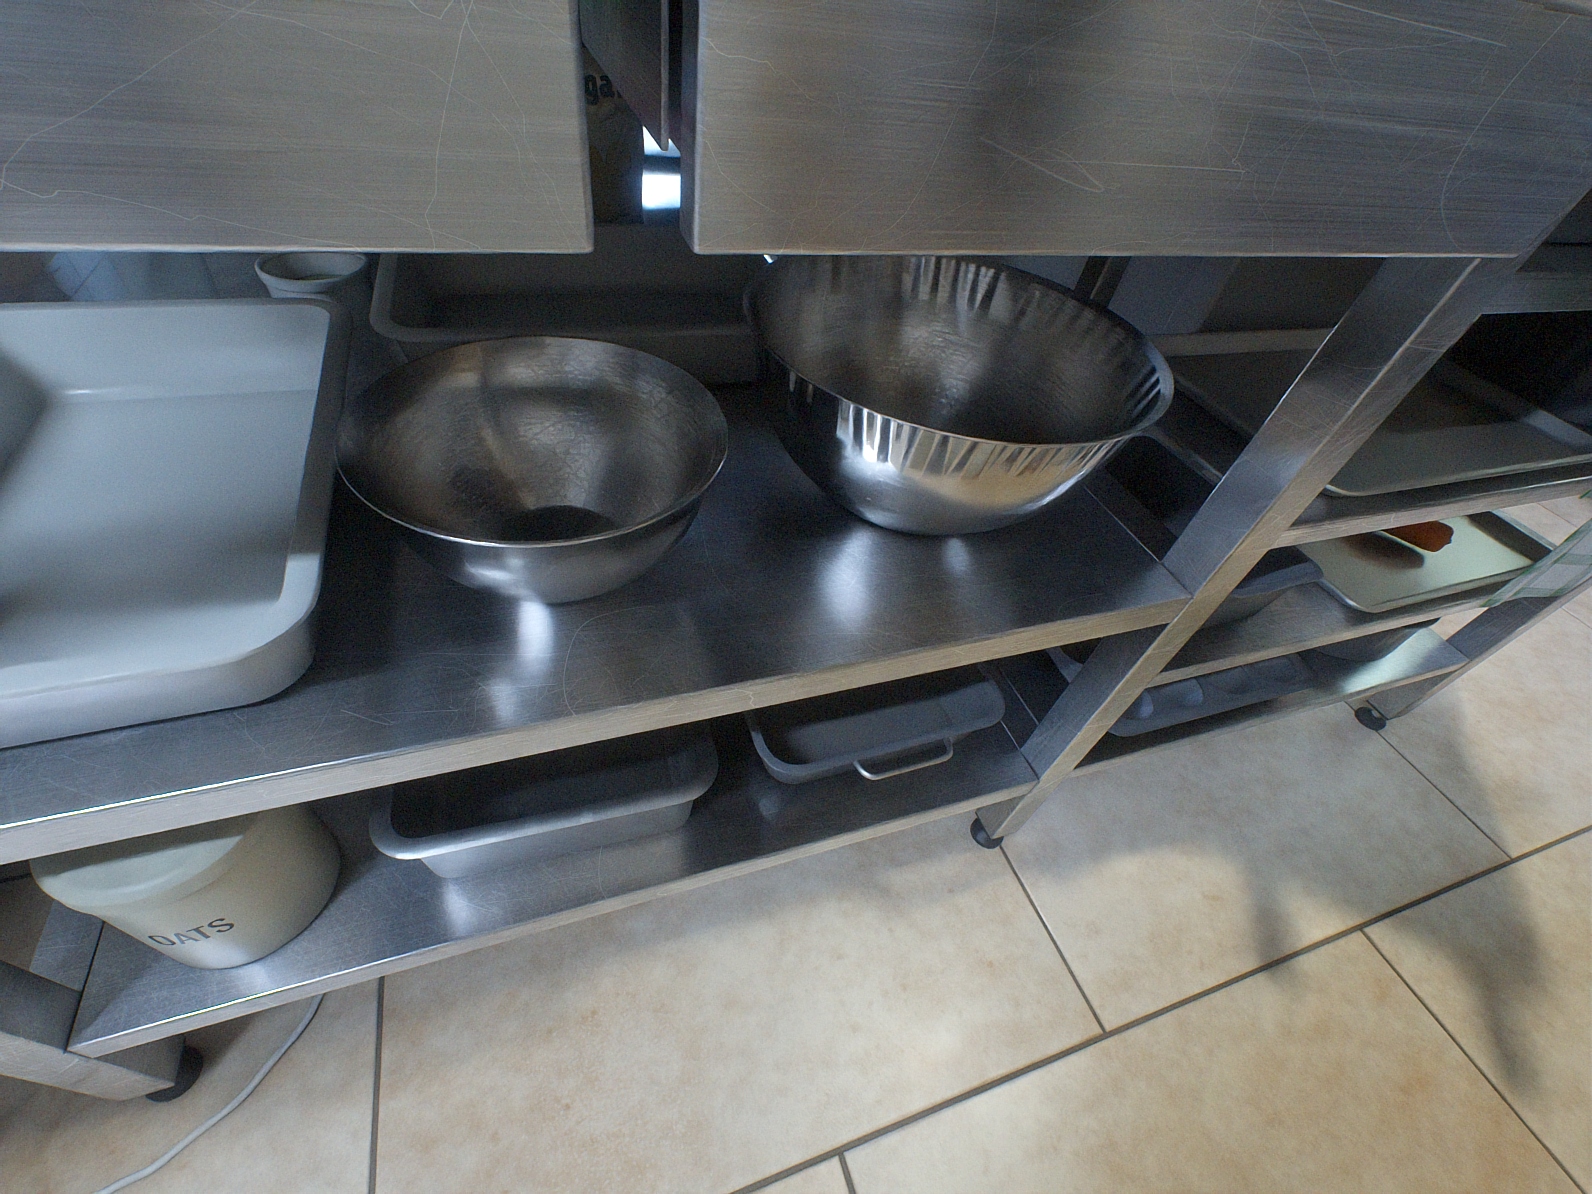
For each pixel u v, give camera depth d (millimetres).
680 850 605
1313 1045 724
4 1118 565
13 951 645
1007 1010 712
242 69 135
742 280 736
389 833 487
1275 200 237
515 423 462
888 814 654
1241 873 853
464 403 436
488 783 625
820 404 387
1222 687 820
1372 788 969
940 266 552
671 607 427
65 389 485
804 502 518
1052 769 684
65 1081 493
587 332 529
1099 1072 683
